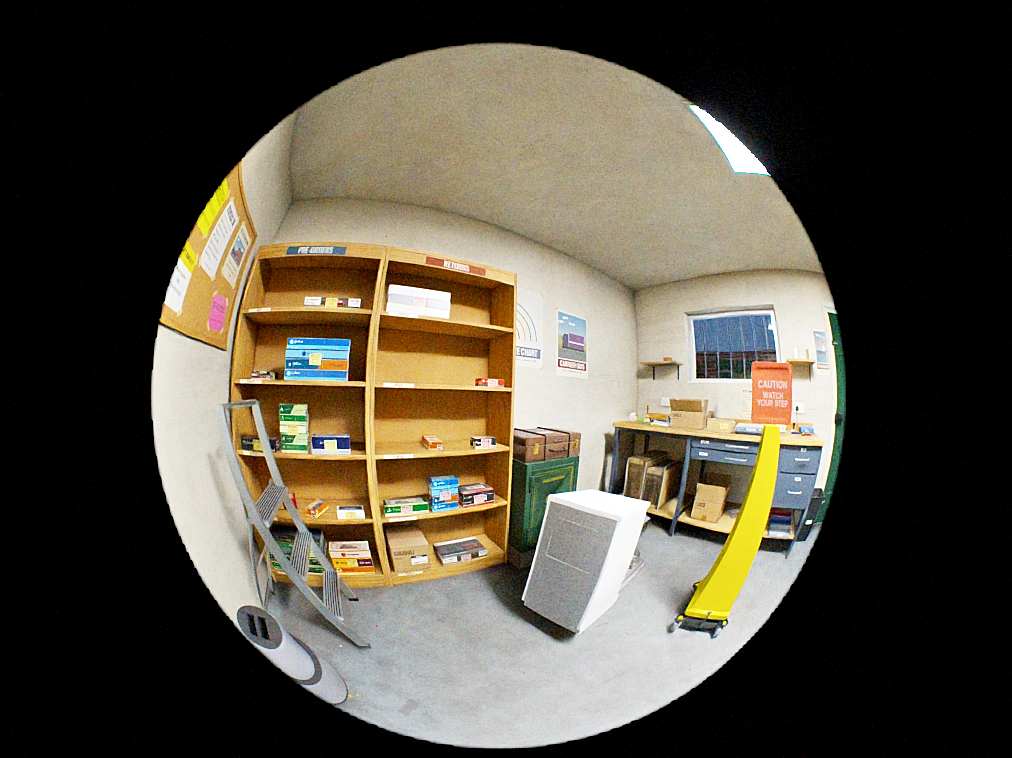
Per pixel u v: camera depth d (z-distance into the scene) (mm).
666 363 2283
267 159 269
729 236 1089
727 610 427
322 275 1180
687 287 2114
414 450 1321
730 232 1034
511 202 1463
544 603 901
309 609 685
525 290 1926
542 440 1525
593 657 628
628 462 2168
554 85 389
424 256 1228
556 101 514
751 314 1541
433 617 952
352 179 1000
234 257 513
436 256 1260
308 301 949
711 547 1241
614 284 2553
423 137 788
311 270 1136
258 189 404
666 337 2425
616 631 777
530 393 1968
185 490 206
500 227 1798
